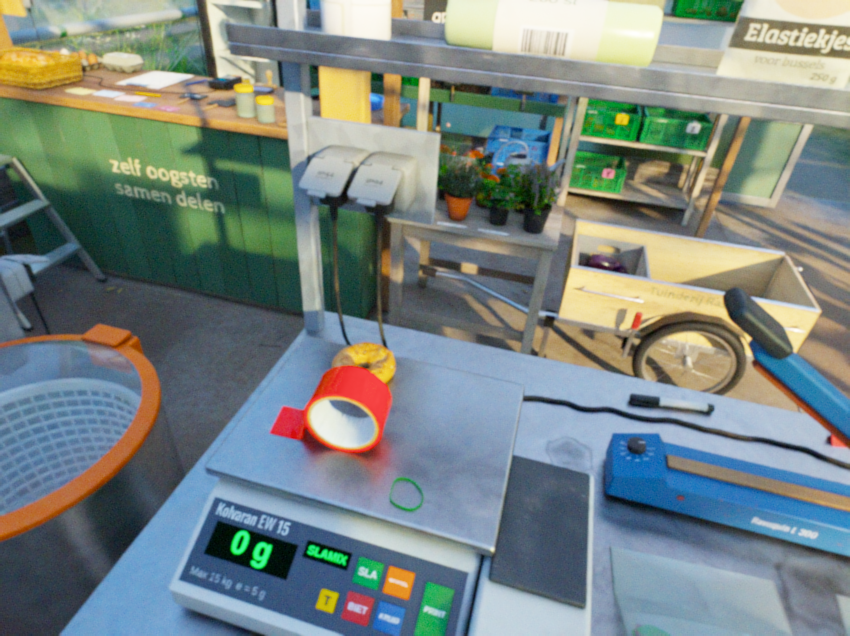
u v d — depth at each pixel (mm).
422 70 594
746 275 2344
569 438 843
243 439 653
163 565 640
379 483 612
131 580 624
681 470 728
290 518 600
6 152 2477
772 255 2268
